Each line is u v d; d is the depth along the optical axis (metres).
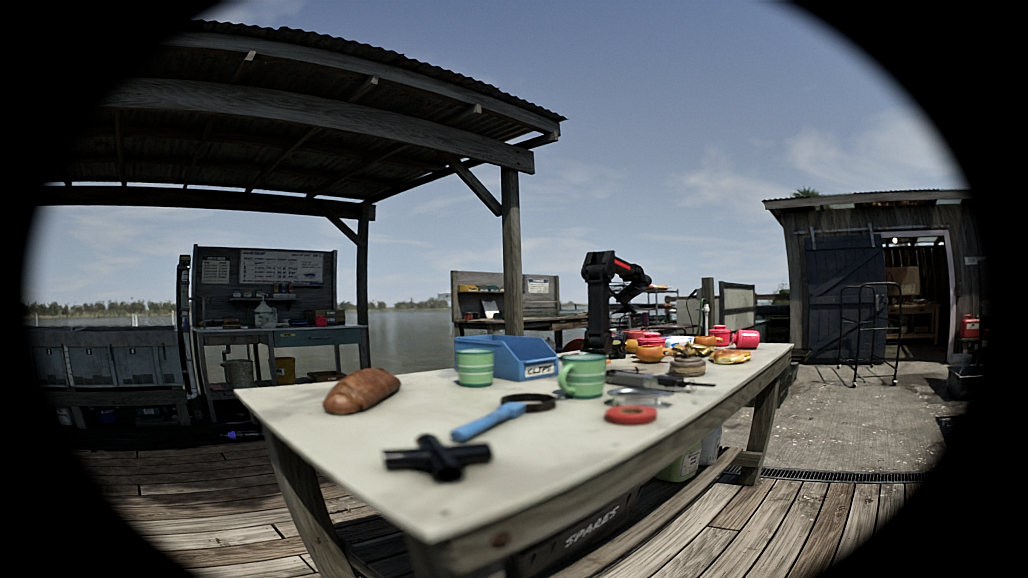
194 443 1.987
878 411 2.136
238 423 2.585
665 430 0.600
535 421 0.695
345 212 4.201
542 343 1.209
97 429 1.736
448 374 1.209
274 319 3.367
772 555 0.857
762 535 1.023
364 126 1.995
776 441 2.049
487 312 5.368
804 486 1.353
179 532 0.908
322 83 1.931
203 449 1.917
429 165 3.520
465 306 5.229
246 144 2.438
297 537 1.128
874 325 3.724
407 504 0.359
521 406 0.735
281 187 3.749
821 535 0.880
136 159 2.200
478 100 2.244
